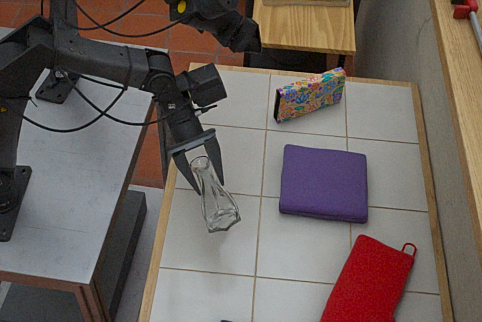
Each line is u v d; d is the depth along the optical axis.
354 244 1.238
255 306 1.167
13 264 1.177
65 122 1.417
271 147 1.425
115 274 1.758
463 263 1.161
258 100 1.522
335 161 1.356
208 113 1.486
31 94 1.470
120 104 1.462
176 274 1.203
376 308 1.144
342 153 1.371
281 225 1.288
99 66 1.014
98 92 1.485
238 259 1.231
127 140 1.391
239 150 1.415
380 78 2.119
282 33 1.689
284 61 2.429
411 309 1.178
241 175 1.368
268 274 1.212
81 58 0.993
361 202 1.285
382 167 1.402
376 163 1.409
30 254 1.193
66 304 1.692
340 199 1.289
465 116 0.679
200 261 1.224
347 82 1.579
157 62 1.075
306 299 1.181
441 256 1.260
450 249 1.241
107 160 1.351
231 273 1.210
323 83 1.439
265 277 1.209
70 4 1.297
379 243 1.234
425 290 1.206
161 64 1.073
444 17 0.793
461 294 1.157
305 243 1.262
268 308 1.166
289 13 1.748
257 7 1.759
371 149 1.436
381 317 1.134
